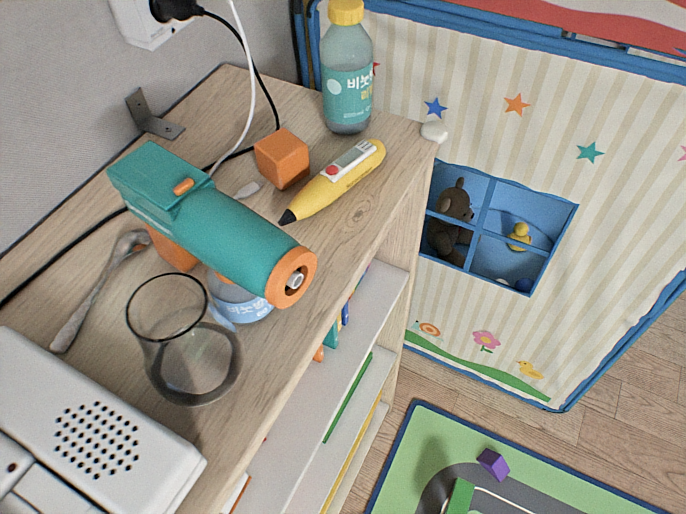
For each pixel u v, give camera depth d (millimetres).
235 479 351
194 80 635
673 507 1123
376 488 1151
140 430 326
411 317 1239
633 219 735
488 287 1011
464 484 1062
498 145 752
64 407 336
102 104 523
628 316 888
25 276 454
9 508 302
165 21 513
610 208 744
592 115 650
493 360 1205
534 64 637
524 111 693
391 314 889
